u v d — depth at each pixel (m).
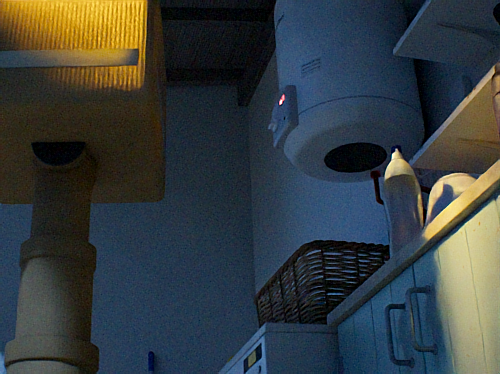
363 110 2.085
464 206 1.132
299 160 2.252
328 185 3.101
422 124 2.194
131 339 3.738
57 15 1.285
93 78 1.233
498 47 1.906
